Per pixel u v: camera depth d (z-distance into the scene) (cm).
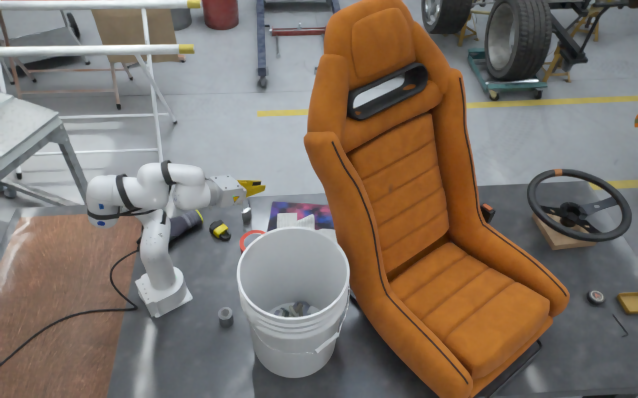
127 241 189.8
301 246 153.0
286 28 450.3
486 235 167.4
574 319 171.3
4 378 153.6
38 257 184.1
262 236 145.5
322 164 134.7
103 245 188.3
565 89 400.1
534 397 155.8
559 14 485.7
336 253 145.4
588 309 174.1
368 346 162.5
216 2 435.5
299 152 343.1
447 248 174.3
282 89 393.7
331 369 157.0
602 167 338.4
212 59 420.8
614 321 171.2
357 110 144.9
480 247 169.1
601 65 424.9
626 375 158.4
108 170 326.9
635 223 304.9
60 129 242.9
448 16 396.6
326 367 157.4
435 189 164.0
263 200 205.7
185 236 192.0
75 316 168.0
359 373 156.4
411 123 152.8
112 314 168.7
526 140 356.3
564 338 166.3
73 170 260.9
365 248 144.2
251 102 381.1
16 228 193.1
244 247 176.2
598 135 361.5
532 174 332.4
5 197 308.9
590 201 209.2
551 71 401.5
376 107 143.2
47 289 174.9
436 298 157.9
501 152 347.0
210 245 189.2
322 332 135.7
